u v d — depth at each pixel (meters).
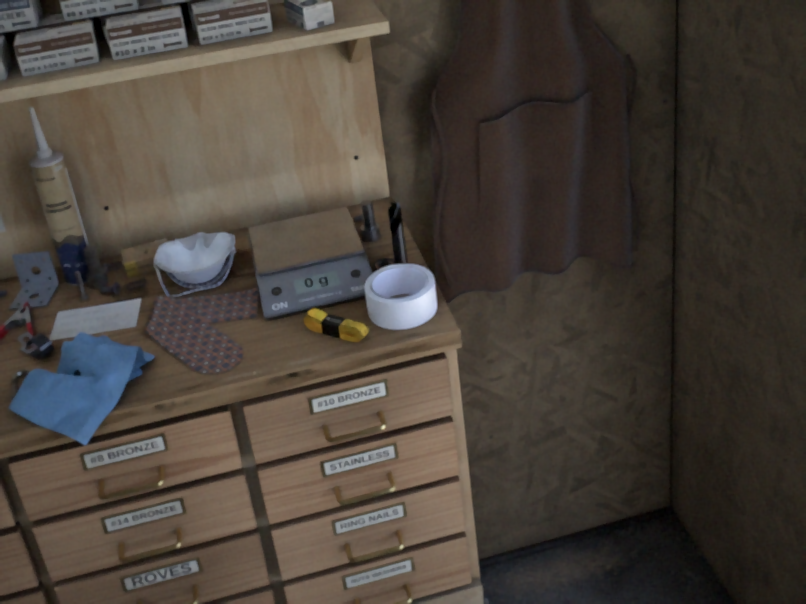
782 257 1.549
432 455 1.439
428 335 1.348
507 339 1.931
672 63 1.768
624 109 1.685
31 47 1.327
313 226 1.569
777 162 1.507
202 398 1.295
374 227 1.592
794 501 1.668
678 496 2.179
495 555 2.184
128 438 1.300
